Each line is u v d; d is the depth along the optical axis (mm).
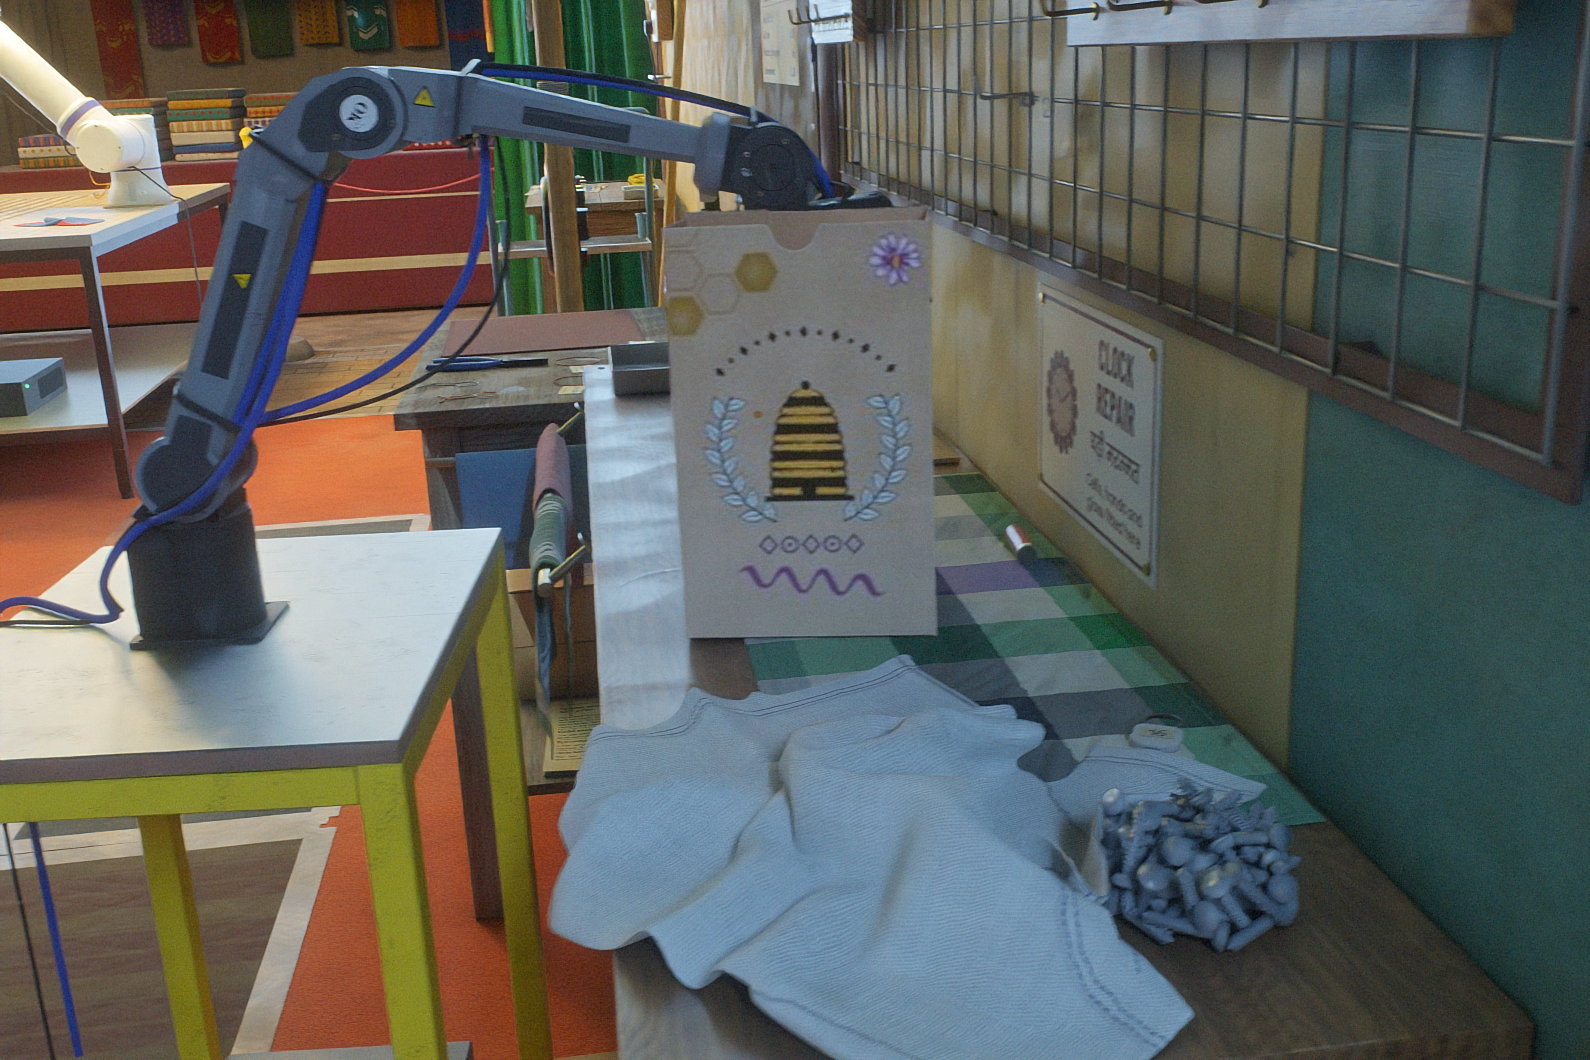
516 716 1406
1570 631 530
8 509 4547
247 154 1039
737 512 939
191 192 5763
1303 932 628
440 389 2149
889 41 1569
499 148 1094
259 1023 2038
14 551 4138
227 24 9600
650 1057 567
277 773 956
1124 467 961
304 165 1032
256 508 4449
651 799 710
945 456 1356
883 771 686
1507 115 543
